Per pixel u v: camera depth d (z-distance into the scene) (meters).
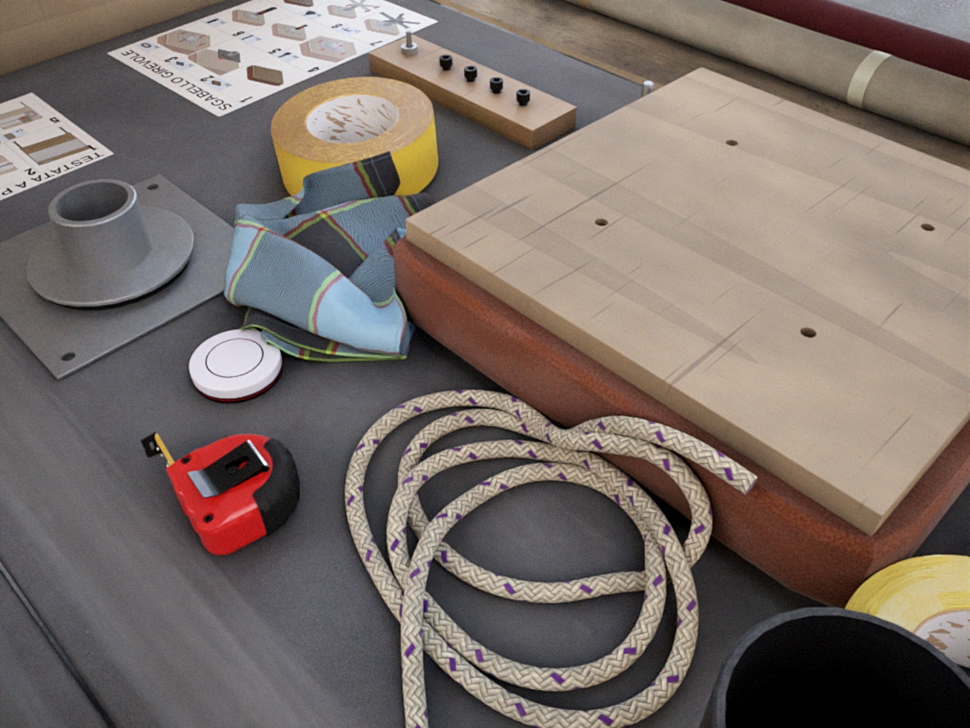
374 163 0.695
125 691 0.435
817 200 0.594
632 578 0.465
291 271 0.613
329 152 0.706
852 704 0.264
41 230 0.714
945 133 1.924
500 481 0.513
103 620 0.463
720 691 0.223
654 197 0.593
